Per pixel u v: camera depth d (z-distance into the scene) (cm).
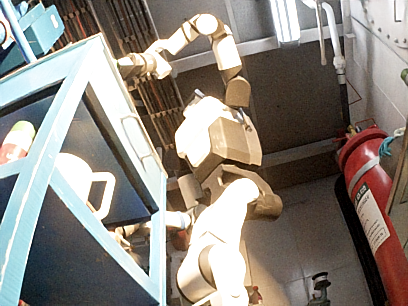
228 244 89.6
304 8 197.3
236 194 101.9
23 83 60.0
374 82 182.6
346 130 196.6
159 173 89.0
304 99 248.8
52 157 38.3
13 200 31.0
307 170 304.3
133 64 108.1
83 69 53.0
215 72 229.5
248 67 227.9
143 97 217.0
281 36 187.8
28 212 30.6
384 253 121.8
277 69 229.8
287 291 240.8
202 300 76.2
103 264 49.8
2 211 39.8
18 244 27.4
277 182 312.6
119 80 71.3
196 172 122.4
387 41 147.6
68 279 54.1
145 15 177.7
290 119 261.6
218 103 127.7
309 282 240.4
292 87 240.8
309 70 231.0
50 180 36.9
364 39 177.8
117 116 66.7
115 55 214.5
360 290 218.7
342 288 226.1
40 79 57.5
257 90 241.5
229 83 120.8
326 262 248.3
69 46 64.4
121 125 68.0
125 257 53.1
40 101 56.2
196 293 79.2
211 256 77.9
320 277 191.7
